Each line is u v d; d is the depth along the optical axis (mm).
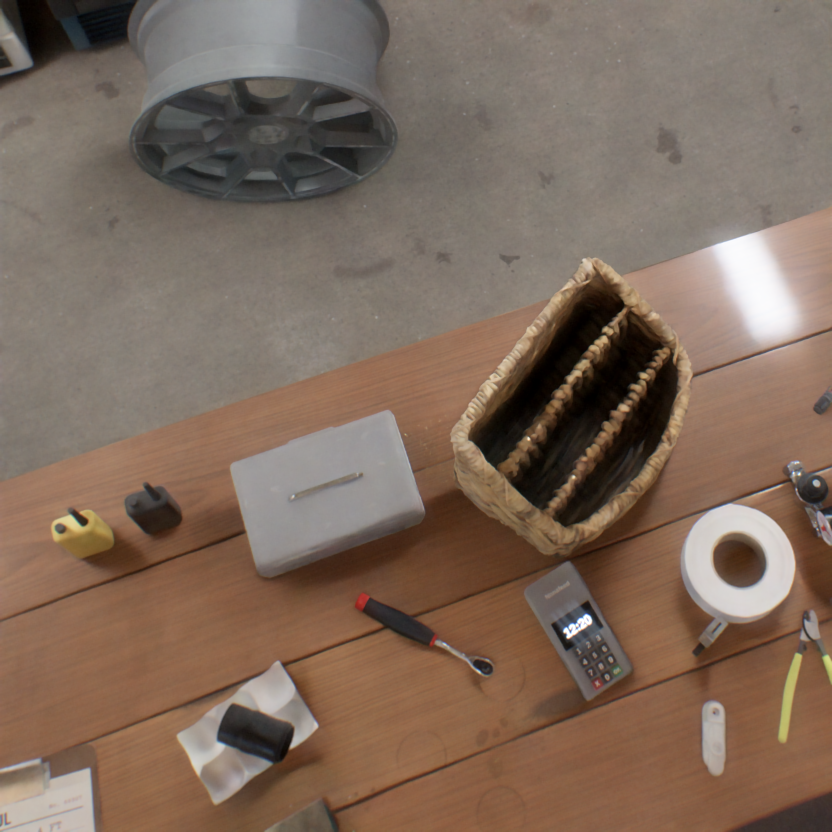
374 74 3162
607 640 2011
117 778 1959
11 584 2068
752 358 2228
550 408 1979
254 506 2034
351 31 3066
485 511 2086
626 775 1964
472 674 2018
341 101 3026
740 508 2071
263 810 1942
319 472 2056
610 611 2057
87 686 2008
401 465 2062
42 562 2081
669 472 2146
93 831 1928
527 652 2031
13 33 3323
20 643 2033
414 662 2024
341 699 2002
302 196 3349
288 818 1855
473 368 2215
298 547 2009
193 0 2980
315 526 2022
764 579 2027
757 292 2277
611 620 2052
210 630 2040
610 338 2063
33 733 1983
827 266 2299
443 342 2233
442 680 2014
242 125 3066
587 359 2013
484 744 1979
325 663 2022
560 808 1946
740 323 2253
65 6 3225
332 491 2044
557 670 2021
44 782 1952
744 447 2165
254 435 2164
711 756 1954
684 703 2005
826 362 2226
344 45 3031
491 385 1929
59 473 2138
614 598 2065
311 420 2175
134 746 1976
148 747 1975
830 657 2035
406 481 2052
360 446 2073
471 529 2105
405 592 2065
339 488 2046
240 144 3137
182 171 3226
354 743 1978
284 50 2911
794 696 2012
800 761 1976
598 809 1946
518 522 2008
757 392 2203
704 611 2059
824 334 2247
